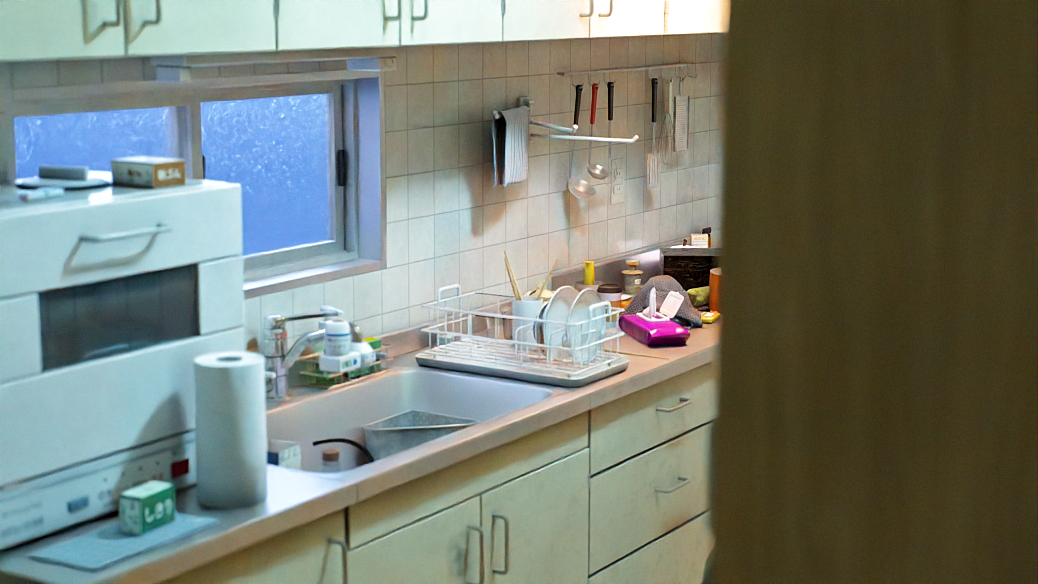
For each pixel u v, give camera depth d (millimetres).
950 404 1339
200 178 3588
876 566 1392
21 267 2623
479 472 3411
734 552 1461
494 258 4437
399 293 4099
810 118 1368
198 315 2969
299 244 3948
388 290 4061
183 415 2955
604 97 4838
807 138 1371
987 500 1334
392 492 3166
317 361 3748
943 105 1308
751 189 1404
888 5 1320
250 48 3059
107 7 2765
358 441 3811
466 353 4107
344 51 3614
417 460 3189
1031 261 1289
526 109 4400
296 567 2949
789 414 1415
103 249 2761
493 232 4421
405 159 4069
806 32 1359
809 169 1374
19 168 3193
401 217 4077
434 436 3803
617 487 3908
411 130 4078
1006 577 1335
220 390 2852
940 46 1303
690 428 4199
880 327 1361
